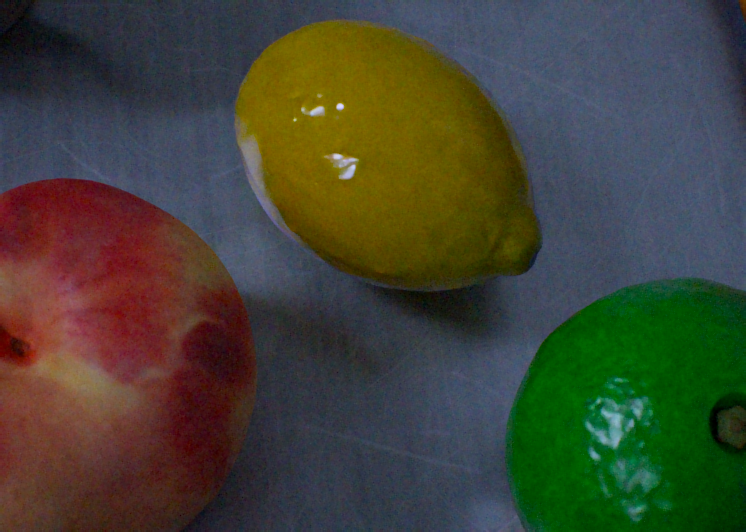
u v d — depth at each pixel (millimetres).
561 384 363
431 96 397
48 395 346
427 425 425
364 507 416
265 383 428
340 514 415
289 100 399
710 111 463
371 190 393
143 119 457
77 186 373
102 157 452
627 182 453
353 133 392
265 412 425
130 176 450
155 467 354
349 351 432
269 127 402
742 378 351
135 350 349
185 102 459
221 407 362
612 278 442
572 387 359
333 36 405
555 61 468
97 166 451
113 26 468
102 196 371
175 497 363
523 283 441
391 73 397
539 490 364
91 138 454
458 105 399
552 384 365
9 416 342
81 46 465
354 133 392
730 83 466
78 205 365
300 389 428
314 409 426
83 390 346
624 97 464
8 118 456
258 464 419
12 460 340
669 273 443
